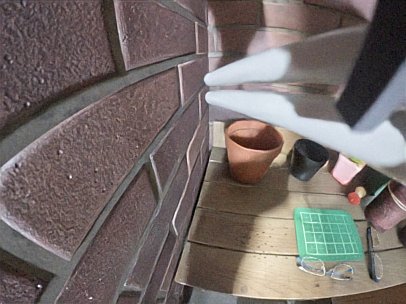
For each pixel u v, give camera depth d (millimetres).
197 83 293
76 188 68
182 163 261
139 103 119
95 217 81
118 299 97
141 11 92
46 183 51
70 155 64
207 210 335
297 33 280
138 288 134
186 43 202
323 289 161
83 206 72
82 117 68
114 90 91
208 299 666
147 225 156
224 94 72
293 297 166
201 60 305
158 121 157
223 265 234
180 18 165
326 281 170
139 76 115
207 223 308
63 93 55
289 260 221
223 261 240
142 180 137
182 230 311
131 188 121
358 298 332
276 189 368
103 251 86
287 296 170
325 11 220
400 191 160
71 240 62
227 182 400
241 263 233
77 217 67
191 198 371
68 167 63
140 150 130
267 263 225
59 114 56
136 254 133
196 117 323
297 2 233
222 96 74
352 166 302
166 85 163
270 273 209
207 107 451
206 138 479
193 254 255
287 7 248
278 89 382
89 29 58
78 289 59
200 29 260
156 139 161
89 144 75
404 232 160
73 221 65
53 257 50
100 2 57
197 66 278
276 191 361
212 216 321
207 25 323
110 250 93
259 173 353
